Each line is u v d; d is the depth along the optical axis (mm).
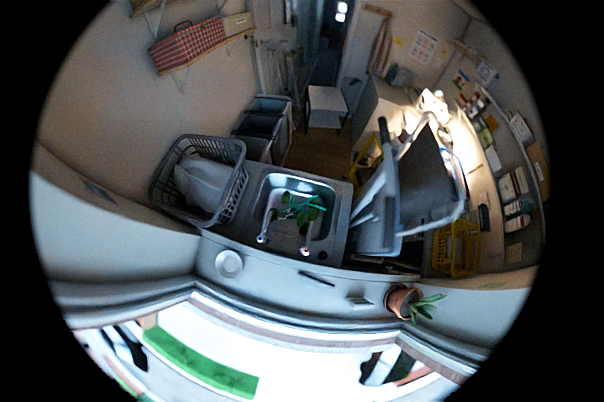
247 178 745
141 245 224
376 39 871
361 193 792
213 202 602
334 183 761
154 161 515
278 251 636
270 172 788
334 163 1833
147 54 246
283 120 1308
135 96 302
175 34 213
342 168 1805
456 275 345
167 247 316
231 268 451
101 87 139
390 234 230
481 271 342
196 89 617
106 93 171
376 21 722
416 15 414
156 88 383
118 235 161
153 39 222
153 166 515
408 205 300
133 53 185
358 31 920
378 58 988
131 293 142
